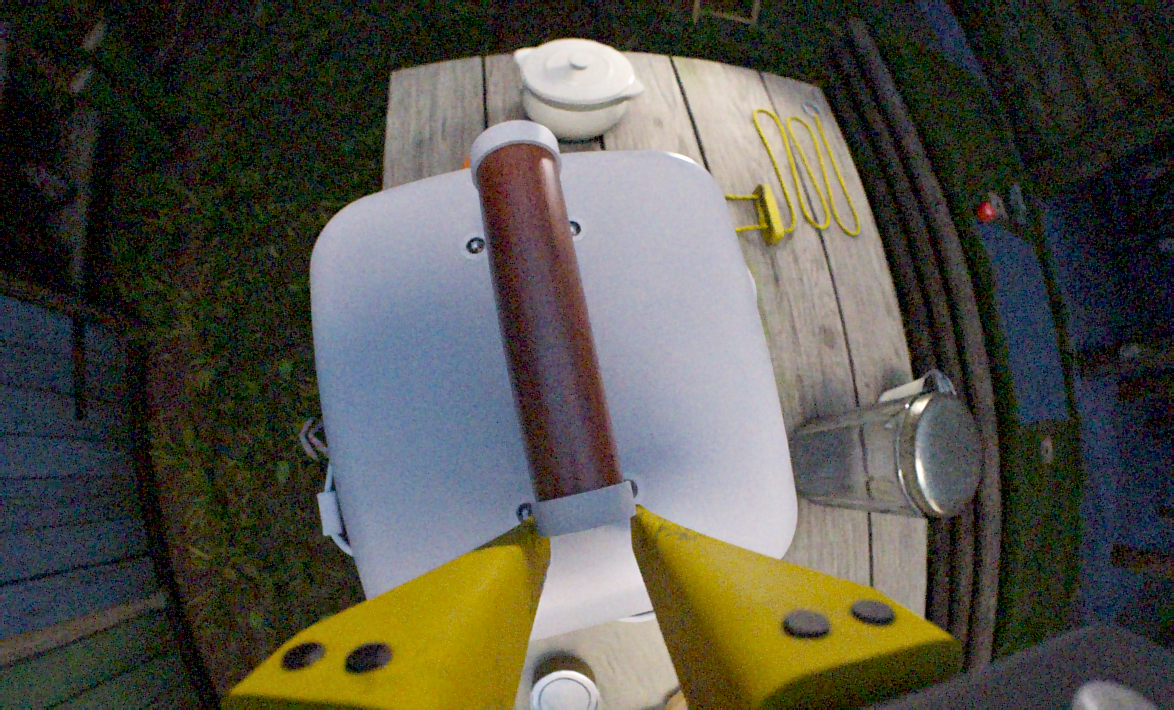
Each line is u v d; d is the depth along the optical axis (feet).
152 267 2.176
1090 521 6.083
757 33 2.959
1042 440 3.456
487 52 2.490
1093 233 5.295
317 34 1.919
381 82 2.429
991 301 3.007
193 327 2.447
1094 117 2.621
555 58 0.788
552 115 0.926
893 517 1.595
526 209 0.209
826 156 1.291
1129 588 7.692
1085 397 5.546
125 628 1.977
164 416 2.581
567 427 0.240
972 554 3.956
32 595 1.141
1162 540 8.646
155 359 2.426
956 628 4.242
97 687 1.550
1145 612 8.864
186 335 2.346
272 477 3.031
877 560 1.607
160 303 2.224
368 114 2.513
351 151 2.590
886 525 1.592
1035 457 3.469
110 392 1.888
